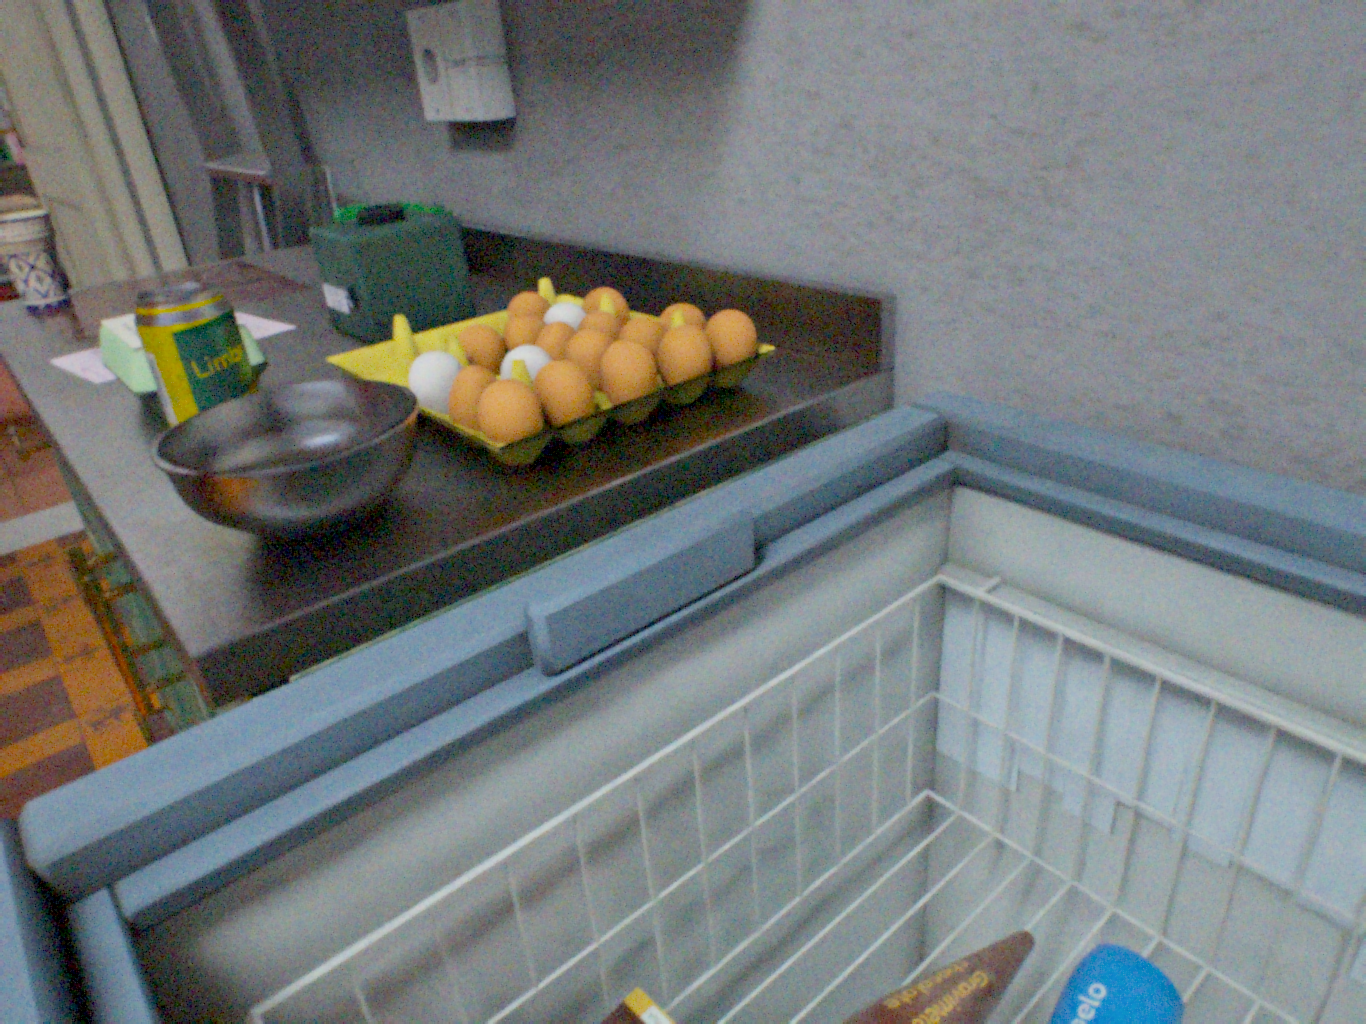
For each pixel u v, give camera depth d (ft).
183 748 1.227
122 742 5.702
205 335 2.118
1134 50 1.741
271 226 6.200
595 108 3.061
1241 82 1.626
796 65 2.362
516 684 1.422
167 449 1.785
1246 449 1.838
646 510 2.030
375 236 2.928
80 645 6.750
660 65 2.749
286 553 1.777
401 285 3.030
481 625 1.436
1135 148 1.801
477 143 3.731
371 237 2.921
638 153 2.971
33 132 9.429
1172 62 1.699
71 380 2.987
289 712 1.278
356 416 2.053
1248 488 1.631
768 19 2.380
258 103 4.749
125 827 1.130
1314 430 1.731
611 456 2.072
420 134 4.084
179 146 7.305
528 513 1.848
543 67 3.205
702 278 2.852
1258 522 1.614
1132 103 1.776
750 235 2.707
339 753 1.295
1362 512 1.526
